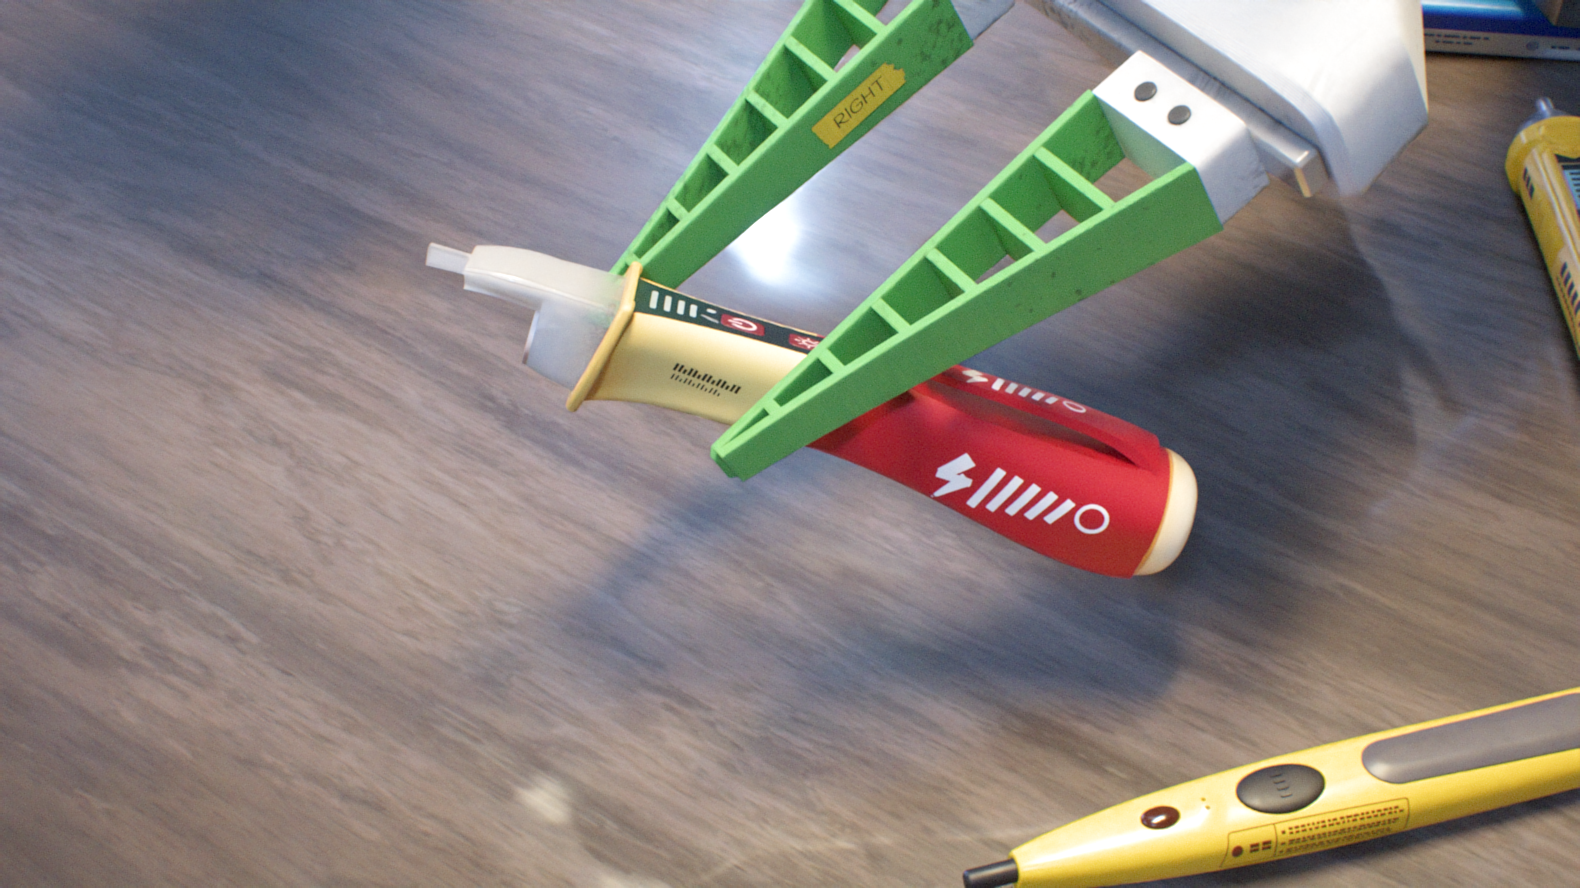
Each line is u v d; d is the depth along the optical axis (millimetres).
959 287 398
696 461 513
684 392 421
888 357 399
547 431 523
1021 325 403
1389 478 498
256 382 541
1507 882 421
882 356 399
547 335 415
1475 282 544
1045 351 534
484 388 535
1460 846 427
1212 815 416
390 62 636
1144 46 412
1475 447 504
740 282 559
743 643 473
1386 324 535
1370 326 535
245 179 600
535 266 420
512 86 625
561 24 646
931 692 461
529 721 461
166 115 623
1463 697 453
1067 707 456
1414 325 534
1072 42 626
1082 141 410
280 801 449
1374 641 465
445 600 486
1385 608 471
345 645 478
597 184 590
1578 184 539
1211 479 501
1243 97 395
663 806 444
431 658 475
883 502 501
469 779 451
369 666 474
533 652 474
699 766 450
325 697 468
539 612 482
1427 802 421
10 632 486
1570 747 426
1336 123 376
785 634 474
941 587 482
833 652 470
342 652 477
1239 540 487
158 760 458
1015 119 602
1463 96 599
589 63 631
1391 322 535
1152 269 554
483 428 525
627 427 523
